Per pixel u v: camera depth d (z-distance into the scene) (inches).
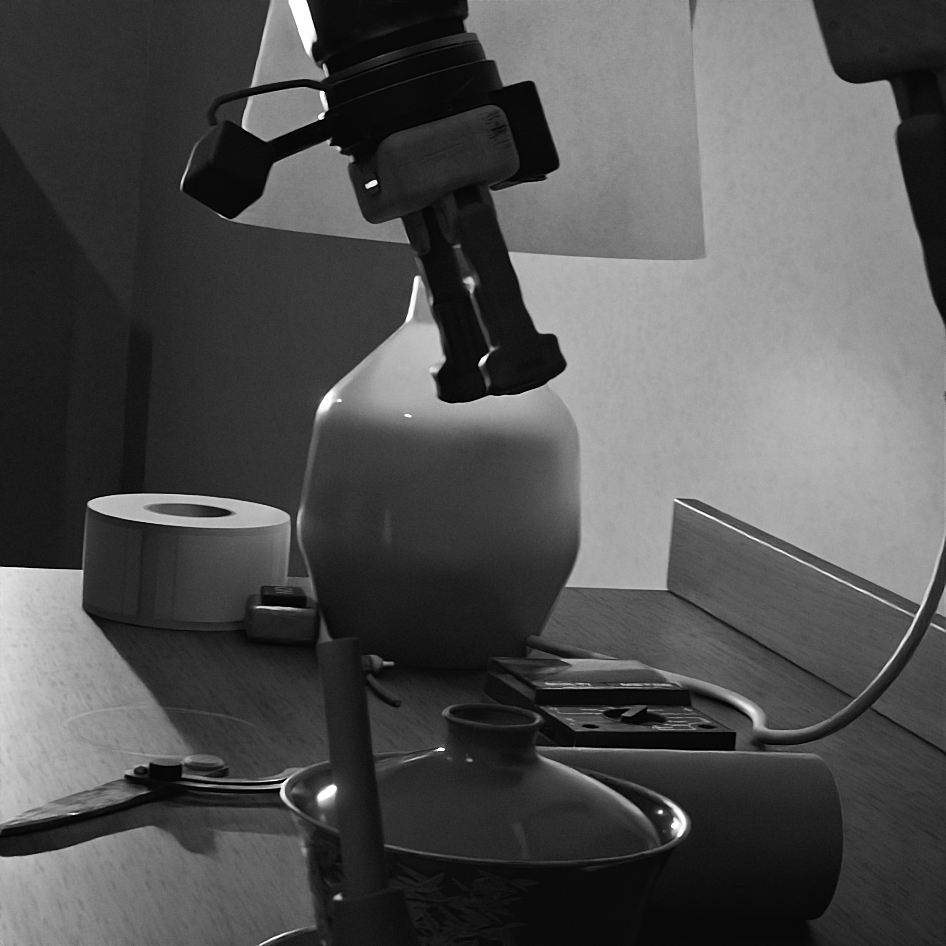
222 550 47.68
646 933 32.02
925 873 35.73
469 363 40.80
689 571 54.87
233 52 114.05
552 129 43.11
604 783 27.92
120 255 139.90
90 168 138.83
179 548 47.48
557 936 25.02
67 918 30.72
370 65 38.34
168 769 36.44
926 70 19.56
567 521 46.59
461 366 40.74
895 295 47.18
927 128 19.17
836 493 49.30
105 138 138.81
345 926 18.32
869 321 48.22
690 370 57.20
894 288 47.23
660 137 44.46
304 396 96.29
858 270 48.80
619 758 32.13
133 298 139.98
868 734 43.92
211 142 37.54
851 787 40.19
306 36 39.14
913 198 19.52
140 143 139.33
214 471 113.73
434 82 38.21
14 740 38.75
